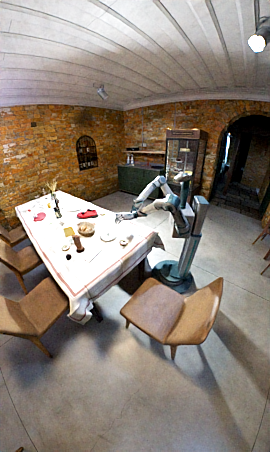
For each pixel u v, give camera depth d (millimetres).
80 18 482
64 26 516
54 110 2136
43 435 392
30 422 443
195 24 542
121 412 604
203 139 2233
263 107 1534
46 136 2278
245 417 450
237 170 6813
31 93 1554
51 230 1328
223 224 2702
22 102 1633
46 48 713
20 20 335
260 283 1459
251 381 654
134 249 1075
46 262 952
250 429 370
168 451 368
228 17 395
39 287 1067
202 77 1451
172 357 891
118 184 4458
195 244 1222
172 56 1055
